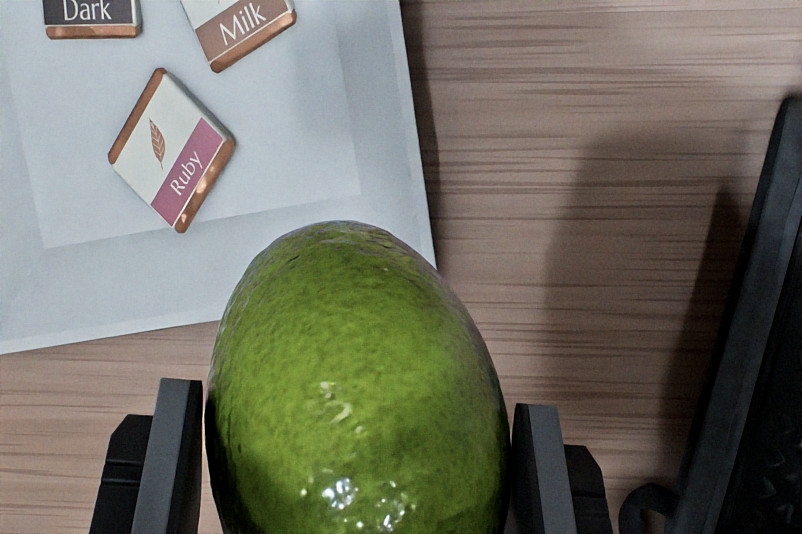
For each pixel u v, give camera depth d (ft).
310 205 1.546
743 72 1.450
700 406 1.530
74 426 1.678
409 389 0.699
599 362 1.552
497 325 1.561
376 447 0.687
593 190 1.506
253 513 0.710
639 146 1.486
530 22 1.473
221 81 1.529
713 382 1.520
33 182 1.595
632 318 1.534
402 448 0.689
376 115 1.486
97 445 1.679
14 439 1.696
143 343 1.636
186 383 0.744
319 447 0.689
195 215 1.559
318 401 0.694
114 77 1.548
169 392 0.736
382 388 0.695
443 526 0.699
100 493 0.694
